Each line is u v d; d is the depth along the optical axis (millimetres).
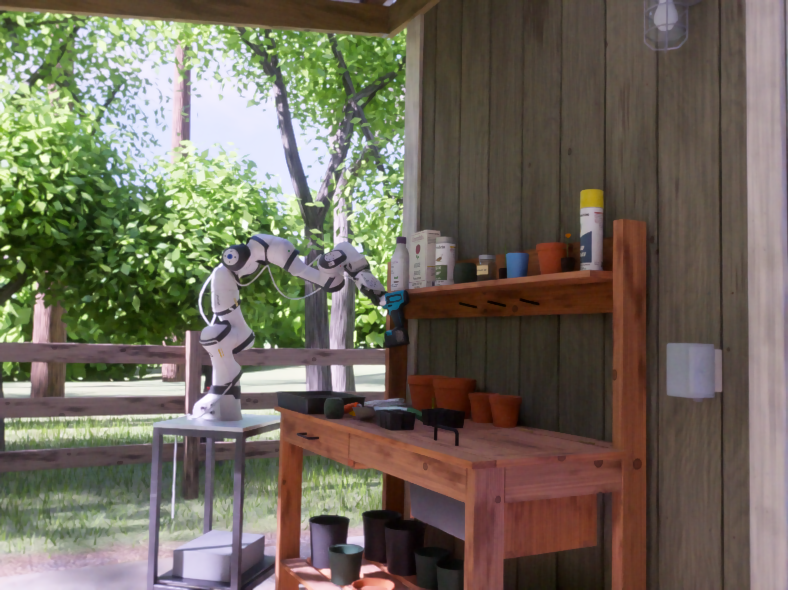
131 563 3700
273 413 10504
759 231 1718
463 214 2898
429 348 3083
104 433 8108
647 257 2045
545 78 2483
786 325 1660
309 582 2638
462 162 2922
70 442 7171
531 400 2467
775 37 1706
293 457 2941
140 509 4912
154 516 2805
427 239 2868
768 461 1670
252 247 2995
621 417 1951
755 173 1735
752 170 1742
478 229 2799
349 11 3391
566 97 2382
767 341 1687
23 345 4950
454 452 1831
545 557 2366
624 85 2155
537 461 1786
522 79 2602
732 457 1776
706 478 1839
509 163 2642
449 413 2322
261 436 8453
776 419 1658
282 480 2915
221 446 5540
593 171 2254
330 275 2931
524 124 2574
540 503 1858
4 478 5619
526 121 2565
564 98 2391
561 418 2329
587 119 2289
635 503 1956
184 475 5334
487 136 2775
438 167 3088
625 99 2149
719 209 1847
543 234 2453
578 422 2259
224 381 2961
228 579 2786
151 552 2798
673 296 1958
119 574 3527
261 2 3194
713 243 1854
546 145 2461
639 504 1963
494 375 2661
